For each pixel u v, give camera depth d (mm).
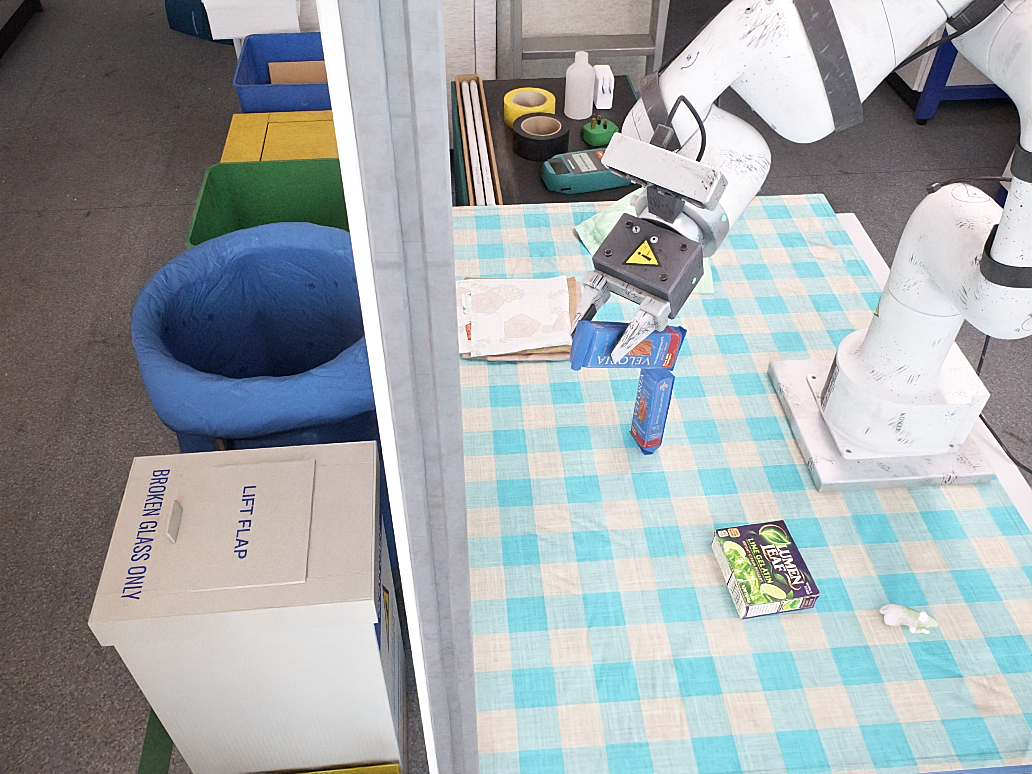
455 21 2421
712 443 961
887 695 753
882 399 883
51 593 1675
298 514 1061
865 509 898
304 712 1166
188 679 1075
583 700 747
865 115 3112
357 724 1206
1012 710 744
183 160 2841
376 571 1035
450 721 589
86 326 2241
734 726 732
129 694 1531
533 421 983
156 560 1016
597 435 968
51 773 1432
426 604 472
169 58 3395
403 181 298
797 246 1233
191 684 1084
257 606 974
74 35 3541
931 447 925
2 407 2031
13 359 2149
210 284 1398
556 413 992
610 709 741
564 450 952
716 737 725
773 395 1016
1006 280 677
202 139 2942
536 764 707
